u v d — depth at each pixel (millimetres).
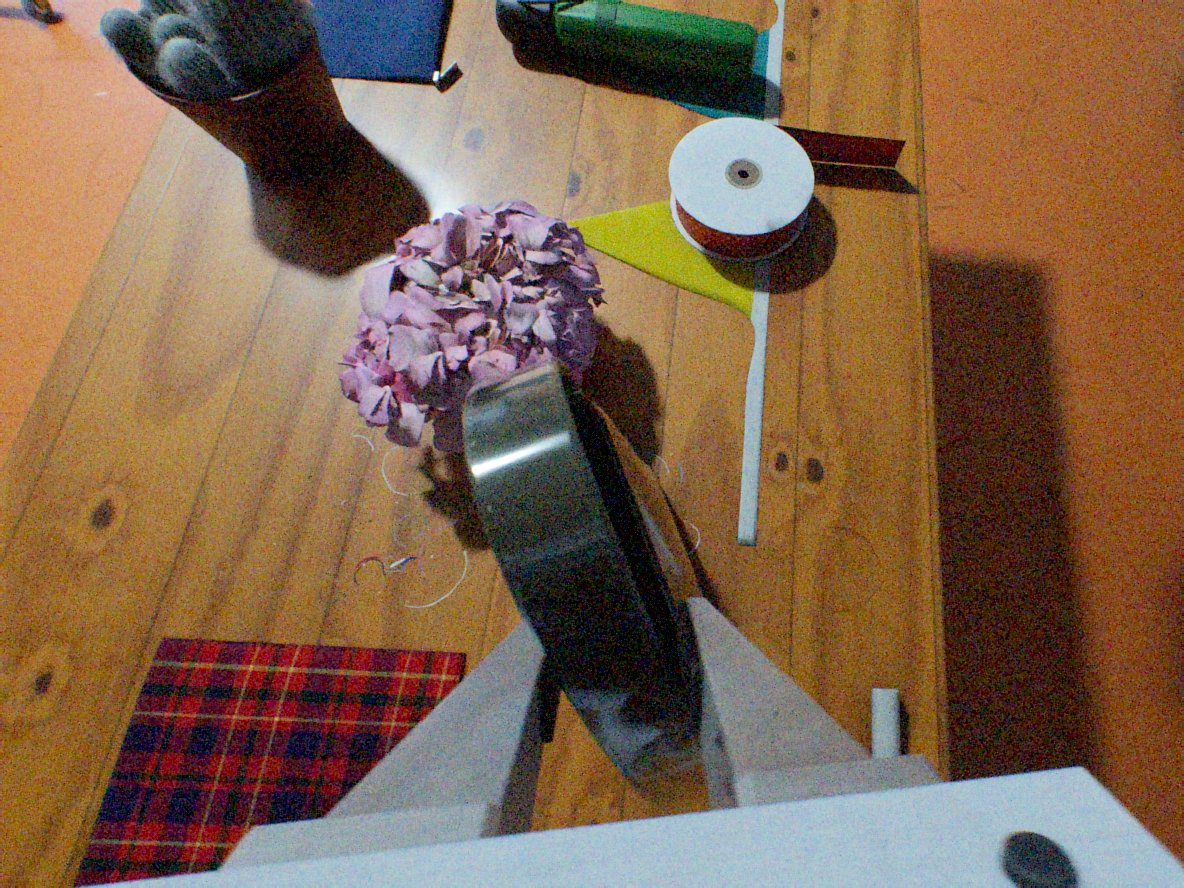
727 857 58
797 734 98
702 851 58
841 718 465
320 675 438
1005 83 1743
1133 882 57
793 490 517
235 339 513
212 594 451
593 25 599
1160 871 58
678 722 144
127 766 410
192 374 501
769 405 539
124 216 539
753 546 499
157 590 449
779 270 584
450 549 477
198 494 472
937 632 491
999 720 1204
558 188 589
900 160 639
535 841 58
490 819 74
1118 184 1664
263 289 529
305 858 67
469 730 97
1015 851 57
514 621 465
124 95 1463
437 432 433
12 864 392
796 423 536
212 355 507
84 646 433
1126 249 1597
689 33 599
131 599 445
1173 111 1770
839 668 476
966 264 1535
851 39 687
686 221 570
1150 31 1867
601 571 114
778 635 479
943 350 1452
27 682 424
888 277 593
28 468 467
